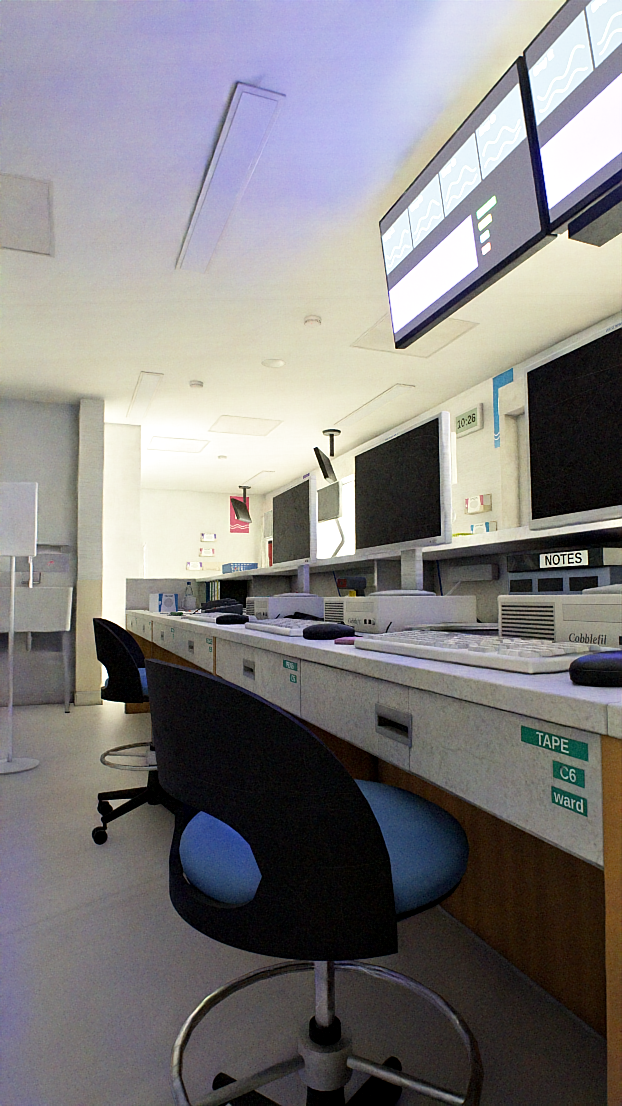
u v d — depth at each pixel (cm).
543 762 61.4
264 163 245.8
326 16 181.6
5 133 226.8
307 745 65.3
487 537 156.9
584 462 109.0
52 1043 123.3
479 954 154.4
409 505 165.7
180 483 941.3
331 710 110.8
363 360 455.8
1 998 137.5
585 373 109.0
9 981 143.8
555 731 60.0
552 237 186.4
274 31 186.5
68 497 547.1
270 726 65.8
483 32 186.9
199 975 146.7
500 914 152.6
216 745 68.6
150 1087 112.0
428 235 239.2
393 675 87.6
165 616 314.8
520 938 145.6
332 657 107.7
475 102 214.8
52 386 504.6
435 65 199.3
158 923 170.8
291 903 66.6
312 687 119.5
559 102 174.1
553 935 135.7
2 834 235.8
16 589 478.1
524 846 145.1
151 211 276.0
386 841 75.3
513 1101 108.0
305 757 65.4
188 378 490.3
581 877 128.7
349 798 65.6
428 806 87.9
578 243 303.1
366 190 263.0
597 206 166.5
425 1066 116.9
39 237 294.0
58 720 459.5
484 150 204.9
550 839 60.3
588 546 159.7
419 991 98.0
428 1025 128.5
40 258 313.1
